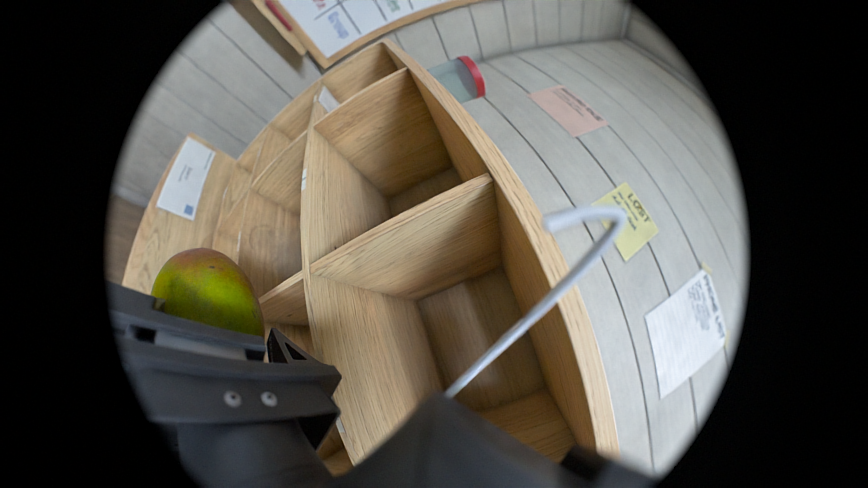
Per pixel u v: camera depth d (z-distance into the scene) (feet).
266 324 0.854
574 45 1.626
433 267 0.870
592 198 1.206
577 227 1.206
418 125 1.117
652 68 1.104
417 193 1.578
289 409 0.183
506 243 0.716
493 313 1.183
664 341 0.749
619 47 1.356
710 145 0.717
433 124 1.138
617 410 0.766
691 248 0.781
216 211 1.186
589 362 0.288
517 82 1.704
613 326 0.958
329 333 0.558
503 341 0.243
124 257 0.996
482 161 0.480
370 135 1.078
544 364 0.787
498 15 1.375
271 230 1.117
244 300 0.338
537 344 0.843
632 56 1.251
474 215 0.592
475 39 1.691
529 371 1.016
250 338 0.231
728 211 0.597
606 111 1.282
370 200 1.297
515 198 0.422
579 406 0.320
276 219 1.186
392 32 1.454
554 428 0.525
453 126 0.602
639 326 0.876
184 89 0.833
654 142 1.040
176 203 0.799
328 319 0.581
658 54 0.988
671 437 0.472
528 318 0.220
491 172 0.458
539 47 1.789
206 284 0.266
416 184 1.597
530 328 0.932
